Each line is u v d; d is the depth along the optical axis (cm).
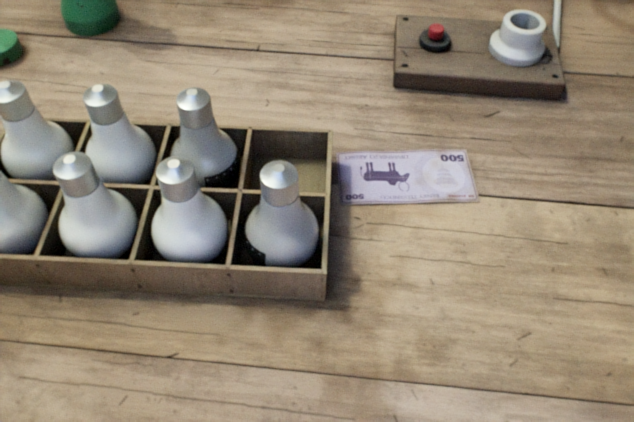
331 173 55.7
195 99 45.6
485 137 58.6
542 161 56.7
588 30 69.0
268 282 45.7
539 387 43.3
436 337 45.7
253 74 64.1
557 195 54.2
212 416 42.0
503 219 52.5
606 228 52.0
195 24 69.3
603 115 60.5
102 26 67.4
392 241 51.0
